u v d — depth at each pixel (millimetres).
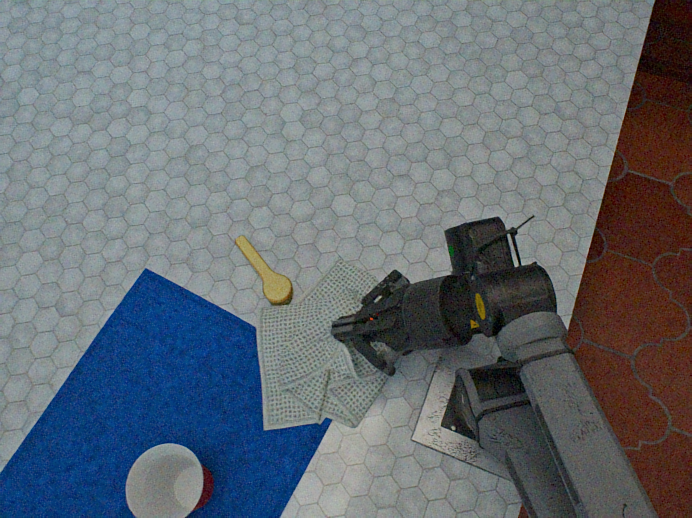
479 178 844
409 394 725
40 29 986
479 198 831
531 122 880
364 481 687
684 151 1720
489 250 529
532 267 484
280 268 798
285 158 869
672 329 1510
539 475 485
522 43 941
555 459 409
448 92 907
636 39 937
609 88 901
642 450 1395
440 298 572
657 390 1449
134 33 976
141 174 865
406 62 933
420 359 742
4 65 957
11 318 782
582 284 1566
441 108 896
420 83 916
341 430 711
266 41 960
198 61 948
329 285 781
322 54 945
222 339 757
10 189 862
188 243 818
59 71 949
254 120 898
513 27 955
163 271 802
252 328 762
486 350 744
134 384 737
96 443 710
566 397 416
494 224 532
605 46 934
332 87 918
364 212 828
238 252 810
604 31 946
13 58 963
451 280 597
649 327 1514
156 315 773
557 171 845
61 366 753
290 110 903
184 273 800
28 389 743
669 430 1414
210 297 785
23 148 891
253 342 754
